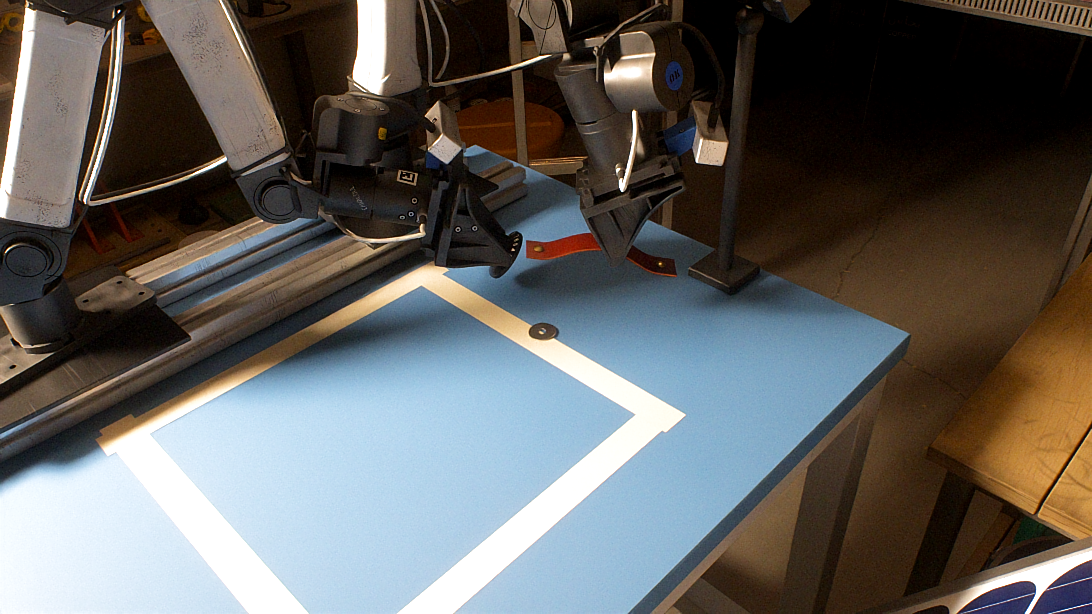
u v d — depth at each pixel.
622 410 0.793
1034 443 0.852
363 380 0.844
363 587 0.646
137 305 0.869
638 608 0.626
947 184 2.805
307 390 0.835
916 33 3.549
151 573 0.664
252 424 0.798
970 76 3.549
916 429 1.899
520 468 0.739
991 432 0.867
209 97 0.749
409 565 0.661
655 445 0.755
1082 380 0.925
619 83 0.692
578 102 0.737
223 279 1.004
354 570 0.659
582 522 0.688
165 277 0.947
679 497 0.705
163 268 0.954
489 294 0.956
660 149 0.775
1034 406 0.895
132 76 1.740
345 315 0.934
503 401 0.810
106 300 0.878
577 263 1.001
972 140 3.062
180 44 0.716
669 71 0.680
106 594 0.650
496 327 0.905
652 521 0.686
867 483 1.777
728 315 0.906
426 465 0.746
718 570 1.617
